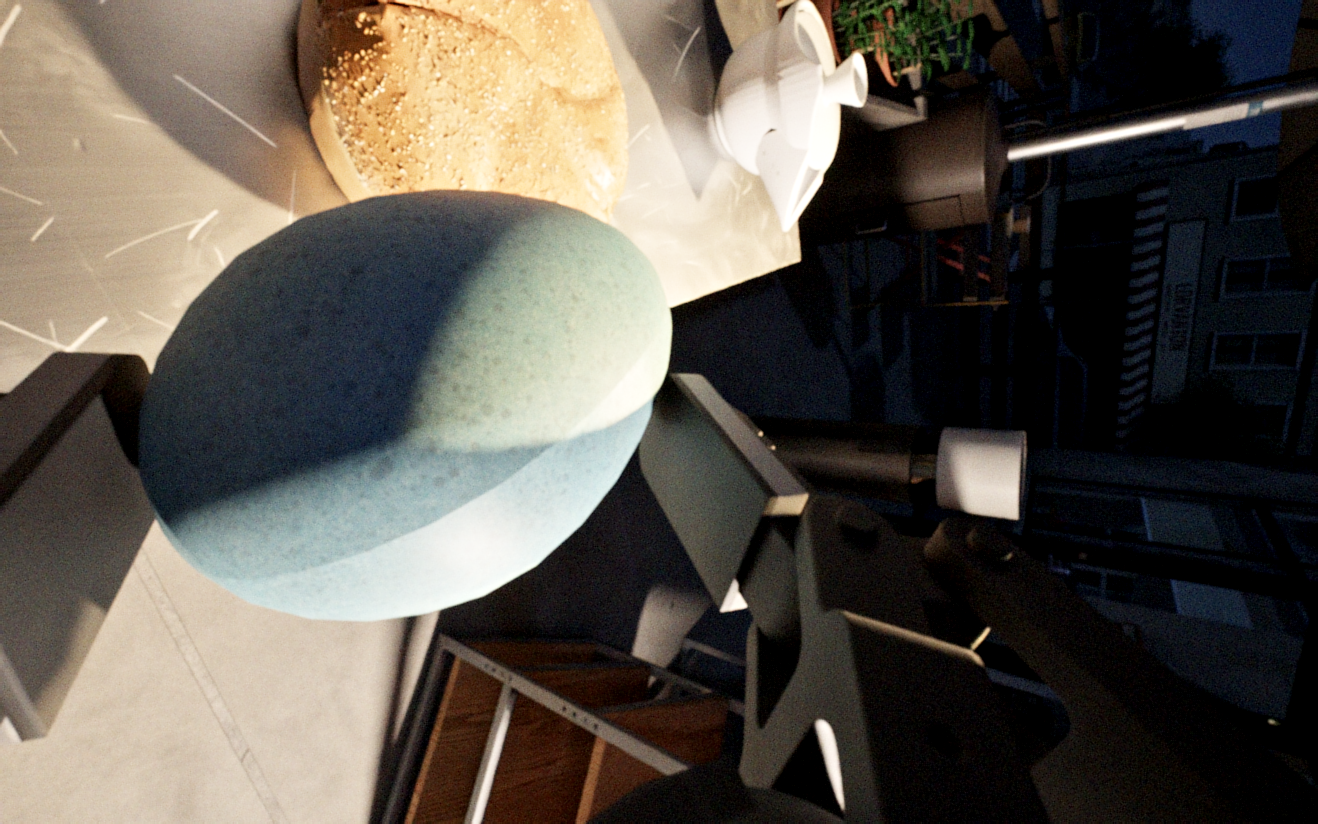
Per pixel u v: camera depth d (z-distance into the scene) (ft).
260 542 0.185
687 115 1.051
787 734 0.170
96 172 0.423
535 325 0.209
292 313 0.181
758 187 1.298
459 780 3.727
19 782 2.262
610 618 5.238
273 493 0.179
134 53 0.436
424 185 0.498
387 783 3.535
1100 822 0.176
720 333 6.630
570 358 0.218
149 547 2.553
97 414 0.187
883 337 12.453
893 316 13.049
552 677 3.527
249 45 0.496
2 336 0.389
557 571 4.652
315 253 0.193
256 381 0.177
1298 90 4.530
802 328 8.650
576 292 0.227
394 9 0.457
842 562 0.199
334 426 0.177
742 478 0.247
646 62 0.946
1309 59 10.302
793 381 8.466
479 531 0.207
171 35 0.454
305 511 0.181
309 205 0.541
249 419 0.176
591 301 0.231
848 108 3.721
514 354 0.201
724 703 3.910
